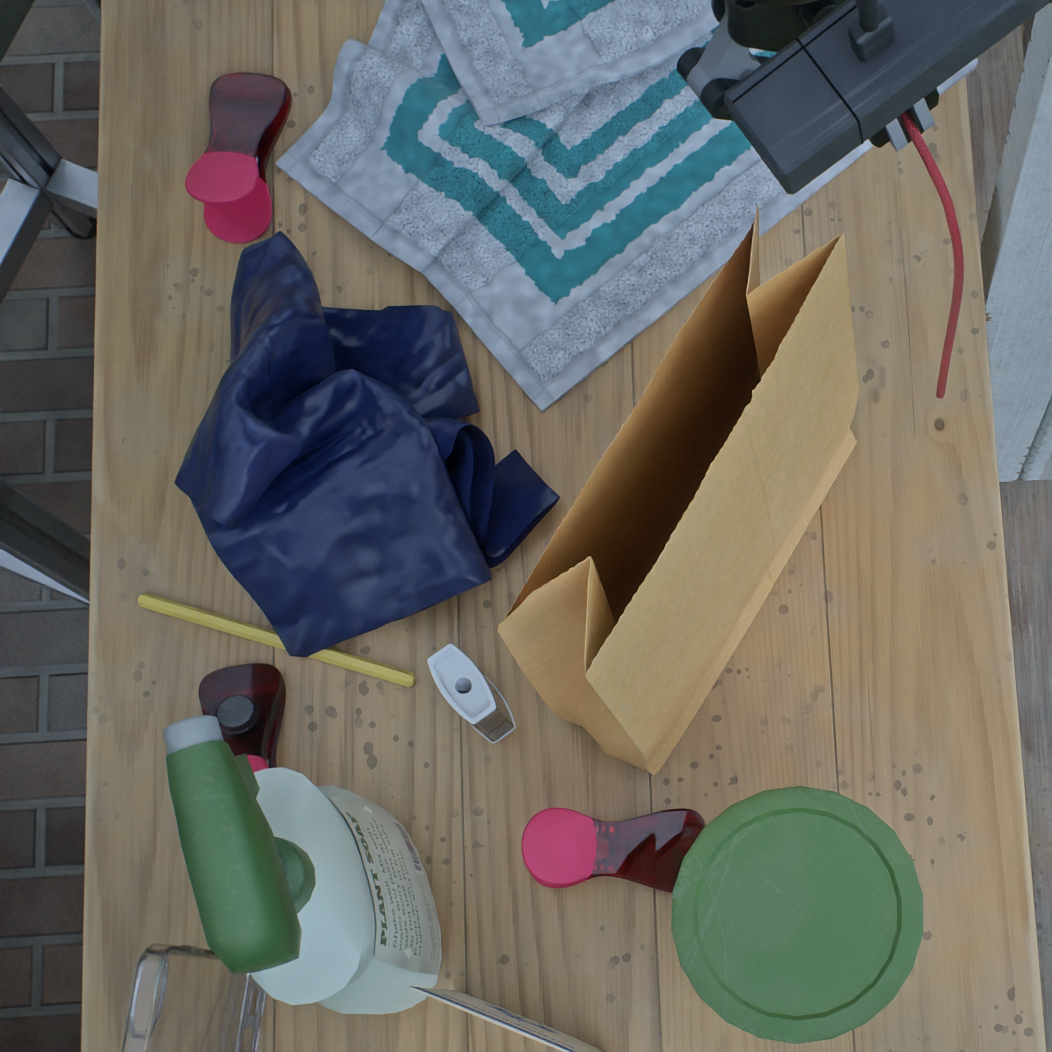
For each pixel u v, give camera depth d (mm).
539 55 1032
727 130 1035
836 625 984
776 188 1029
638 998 943
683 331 761
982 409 1009
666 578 737
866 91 538
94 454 998
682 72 657
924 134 1041
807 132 539
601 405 1007
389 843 874
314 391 935
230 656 977
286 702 972
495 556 977
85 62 2064
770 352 810
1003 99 1482
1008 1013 944
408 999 898
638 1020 941
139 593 983
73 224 1967
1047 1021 1435
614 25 1030
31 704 1918
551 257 1018
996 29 547
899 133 718
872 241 1028
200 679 974
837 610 985
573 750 969
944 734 972
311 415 923
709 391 878
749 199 1028
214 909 685
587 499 760
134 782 963
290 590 947
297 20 1051
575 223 1022
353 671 976
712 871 859
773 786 966
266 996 942
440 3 1040
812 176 559
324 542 940
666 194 1028
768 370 727
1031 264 1079
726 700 975
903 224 1030
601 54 1026
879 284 1022
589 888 954
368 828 849
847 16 538
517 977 945
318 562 942
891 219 1030
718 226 1024
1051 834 1446
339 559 946
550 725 971
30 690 1921
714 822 862
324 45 1048
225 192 985
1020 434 1397
